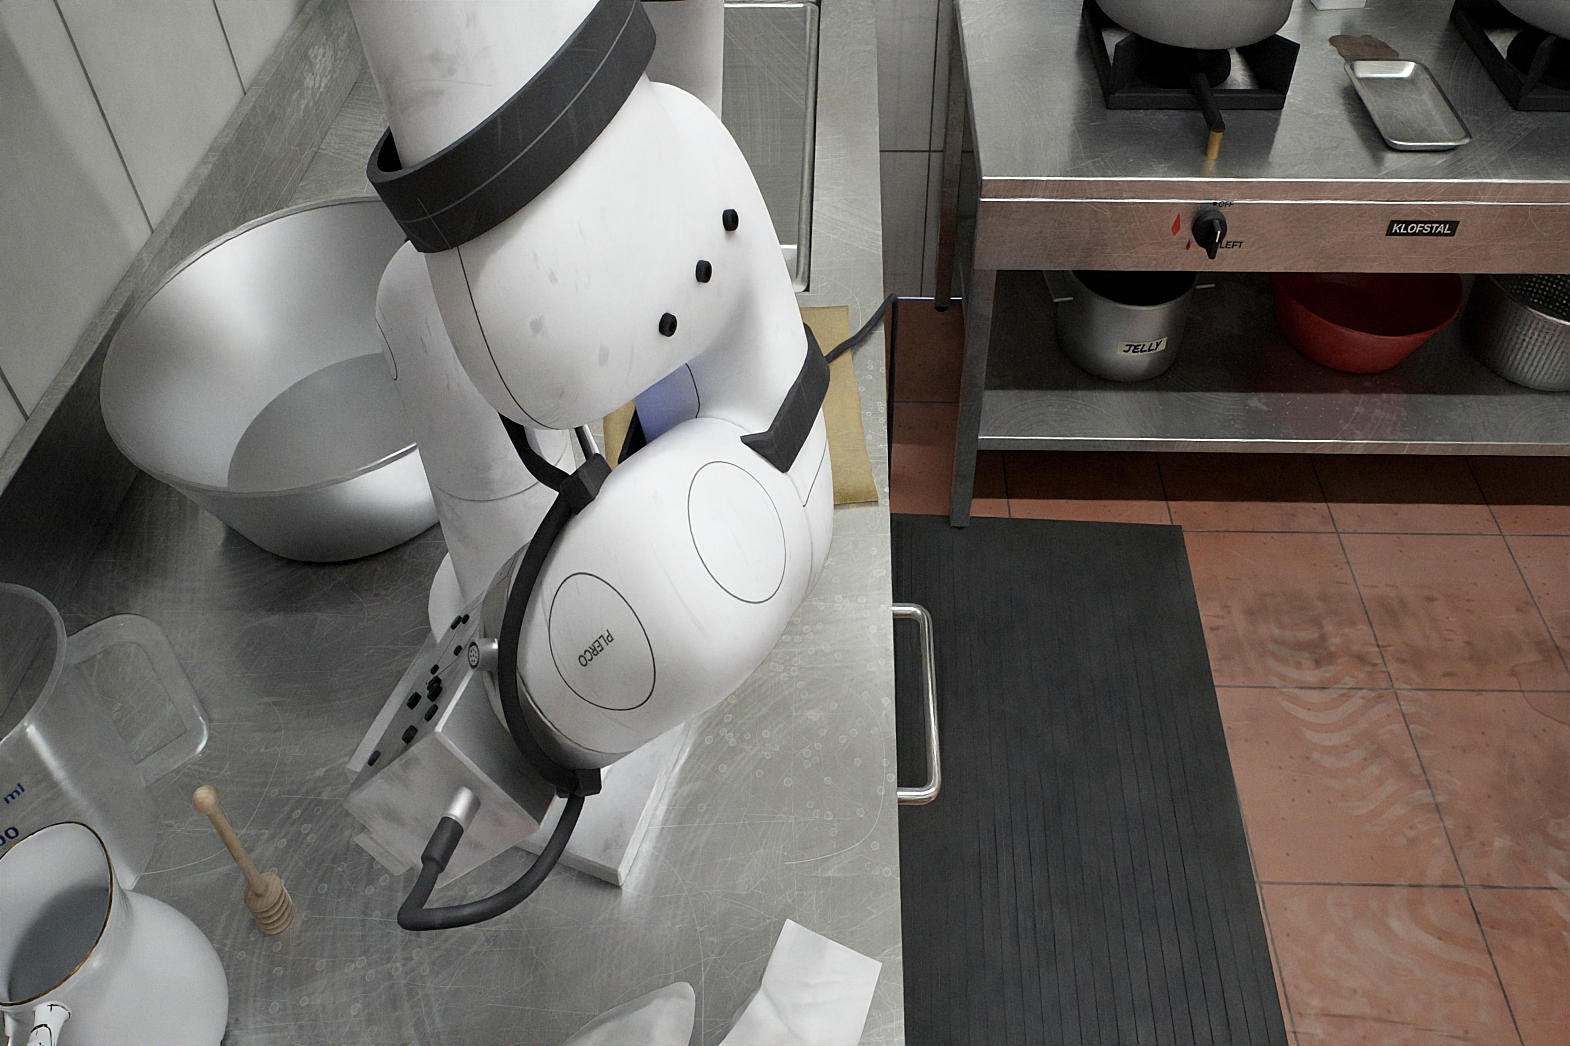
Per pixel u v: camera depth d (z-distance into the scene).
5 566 0.732
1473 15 1.832
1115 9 1.644
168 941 0.550
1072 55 1.781
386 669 0.753
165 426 0.814
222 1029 0.578
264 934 0.639
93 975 0.503
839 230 1.069
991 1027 1.470
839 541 0.823
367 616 0.781
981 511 2.051
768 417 0.400
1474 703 1.787
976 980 1.511
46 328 0.795
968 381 1.809
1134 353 1.935
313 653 0.762
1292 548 1.992
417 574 0.805
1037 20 1.857
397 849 0.450
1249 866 1.612
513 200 0.308
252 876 0.613
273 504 0.721
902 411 2.220
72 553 0.796
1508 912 1.570
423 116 0.312
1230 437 1.891
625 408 0.906
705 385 0.408
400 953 0.631
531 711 0.386
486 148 0.300
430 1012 0.611
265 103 1.057
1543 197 1.565
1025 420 1.919
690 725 0.721
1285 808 1.673
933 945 1.539
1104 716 1.771
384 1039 0.602
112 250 0.866
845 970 0.622
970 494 1.961
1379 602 1.915
